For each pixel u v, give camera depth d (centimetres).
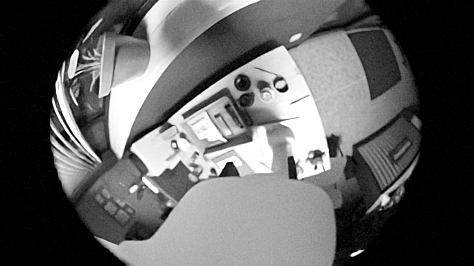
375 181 40.8
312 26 34.5
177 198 119.4
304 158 50.5
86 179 24.0
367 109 76.6
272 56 35.3
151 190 125.9
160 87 35.2
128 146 84.2
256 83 41.8
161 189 107.7
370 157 65.9
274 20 24.0
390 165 32.2
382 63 36.5
